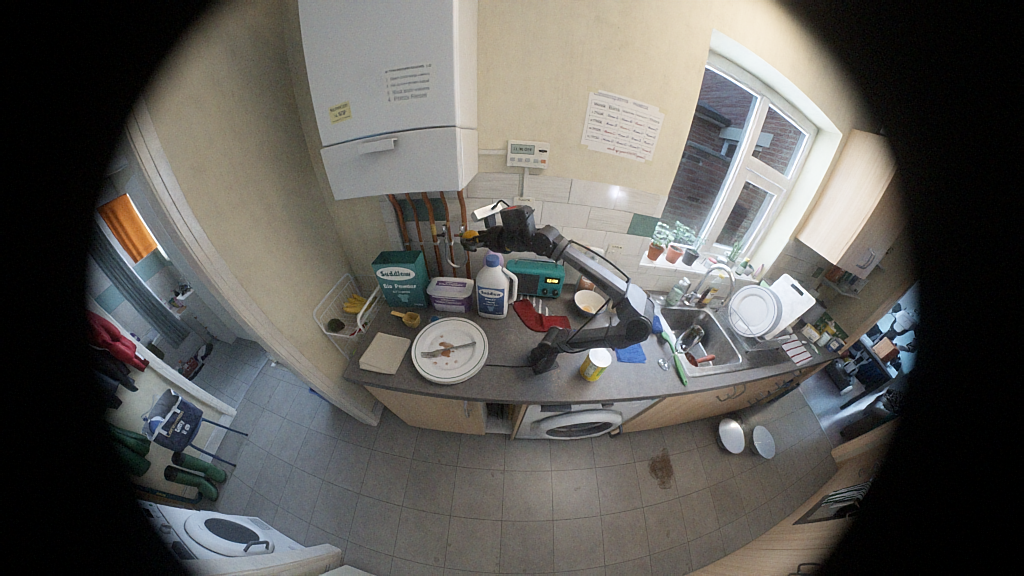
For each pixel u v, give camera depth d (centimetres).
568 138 61.6
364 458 106.9
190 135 17.9
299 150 56.9
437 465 110.6
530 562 70.3
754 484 75.4
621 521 82.8
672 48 34.2
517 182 73.3
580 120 56.9
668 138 55.5
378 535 74.0
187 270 88.8
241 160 35.5
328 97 31.4
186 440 46.6
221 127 25.4
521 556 73.0
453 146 41.3
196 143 20.3
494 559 71.6
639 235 83.5
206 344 137.8
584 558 69.7
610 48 39.2
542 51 42.8
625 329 40.5
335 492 86.7
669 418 97.4
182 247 24.9
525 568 67.8
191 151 19.8
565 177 71.3
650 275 97.7
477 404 74.4
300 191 63.1
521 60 45.2
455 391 62.6
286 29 26.6
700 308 93.7
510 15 35.3
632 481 100.1
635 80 44.7
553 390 63.6
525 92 52.3
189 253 26.4
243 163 36.5
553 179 71.5
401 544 72.7
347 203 79.3
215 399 86.9
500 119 58.8
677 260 95.2
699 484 88.9
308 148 60.6
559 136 61.4
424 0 19.9
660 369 67.9
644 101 48.8
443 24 23.9
